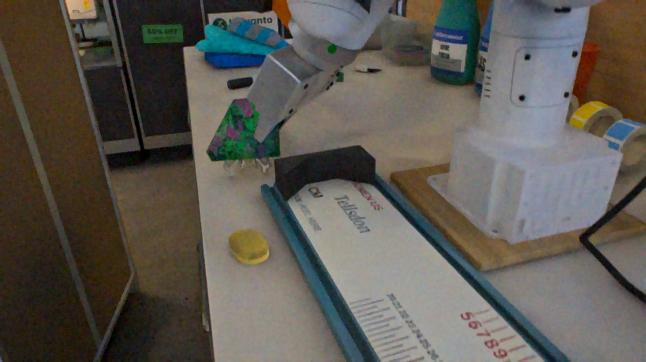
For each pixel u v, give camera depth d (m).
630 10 0.667
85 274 1.290
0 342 0.894
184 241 1.966
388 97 0.853
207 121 0.762
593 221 0.452
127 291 1.568
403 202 0.492
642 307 0.370
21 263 0.994
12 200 0.975
